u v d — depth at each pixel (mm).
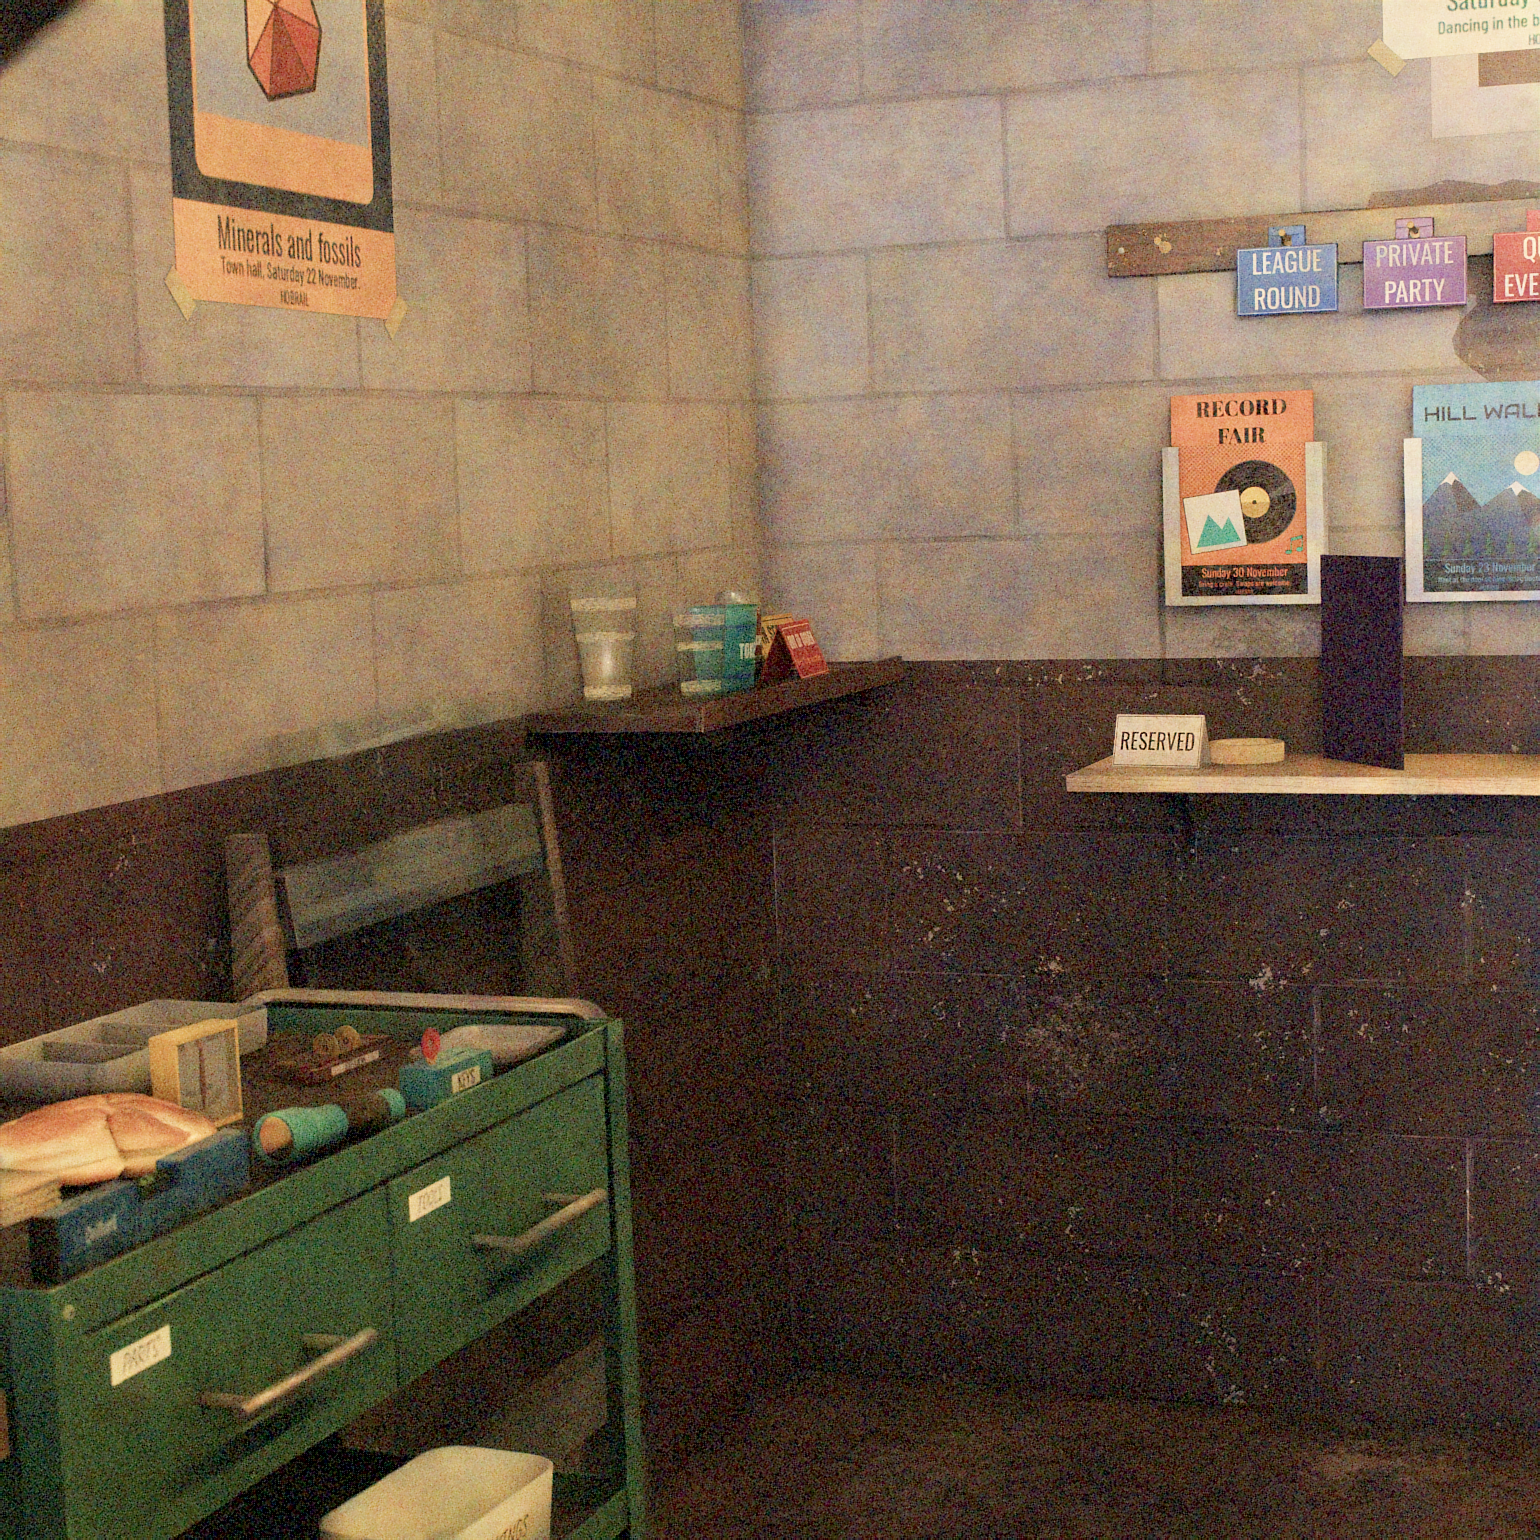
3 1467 1565
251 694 2679
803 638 3631
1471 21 3497
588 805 3399
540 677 3272
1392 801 3653
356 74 2856
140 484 2502
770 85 3852
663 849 3616
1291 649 3678
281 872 2669
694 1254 3721
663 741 3275
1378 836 3665
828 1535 3429
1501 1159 3655
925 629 3864
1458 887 3634
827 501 3894
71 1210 1649
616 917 3479
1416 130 3539
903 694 3887
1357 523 3627
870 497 3870
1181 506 3679
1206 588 3680
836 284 3851
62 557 2392
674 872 3650
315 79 2779
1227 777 3467
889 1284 4001
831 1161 4012
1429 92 3528
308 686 2779
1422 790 3380
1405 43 3530
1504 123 3498
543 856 3160
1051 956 3852
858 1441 3757
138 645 2501
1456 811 3624
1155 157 3667
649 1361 3582
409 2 2962
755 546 3913
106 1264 1593
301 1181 1792
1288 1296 3785
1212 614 3712
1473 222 3510
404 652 2963
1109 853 3804
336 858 2755
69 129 2396
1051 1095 3876
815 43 3821
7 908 2323
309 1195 1801
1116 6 3662
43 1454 1549
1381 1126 3710
